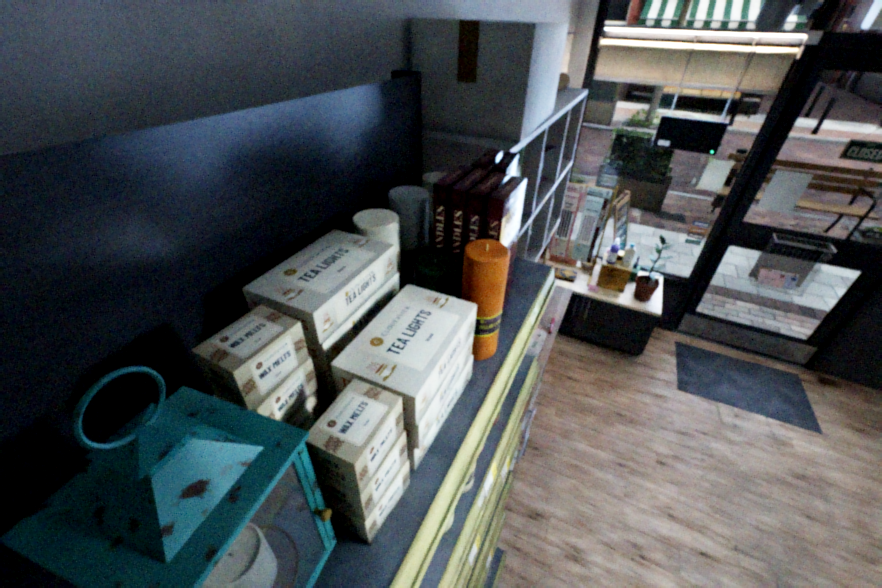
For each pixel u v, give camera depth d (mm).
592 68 2671
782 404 2802
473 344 662
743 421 2676
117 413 461
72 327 396
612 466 2375
